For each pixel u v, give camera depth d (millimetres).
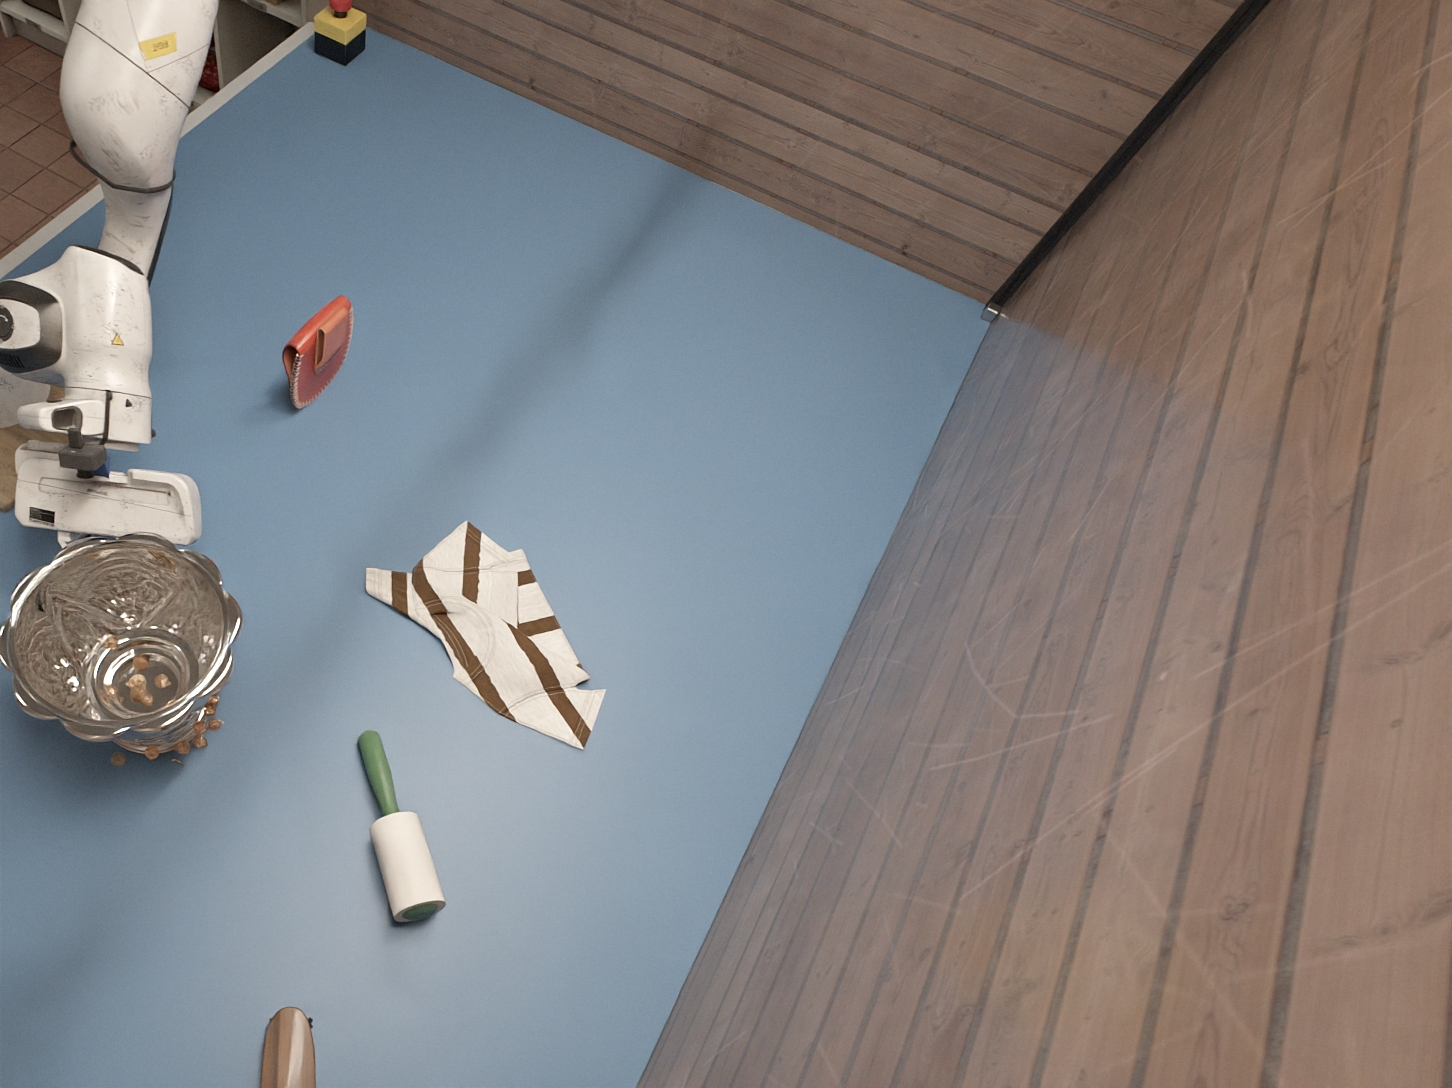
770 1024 617
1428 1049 234
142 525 869
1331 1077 252
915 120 1169
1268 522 423
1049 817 451
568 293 1242
